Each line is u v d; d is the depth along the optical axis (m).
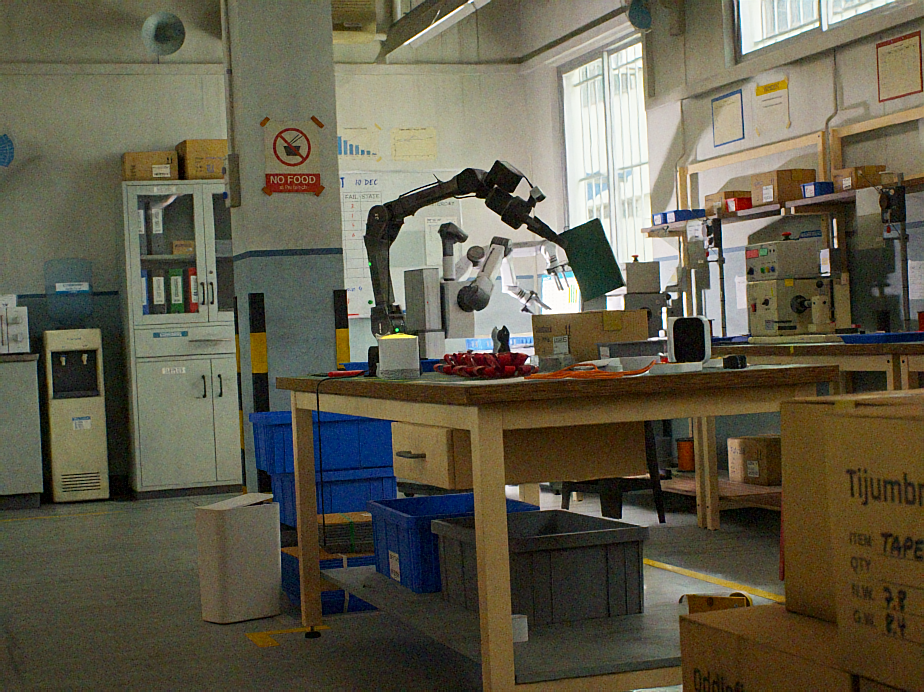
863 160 6.994
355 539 5.341
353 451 5.927
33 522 8.624
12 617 5.531
